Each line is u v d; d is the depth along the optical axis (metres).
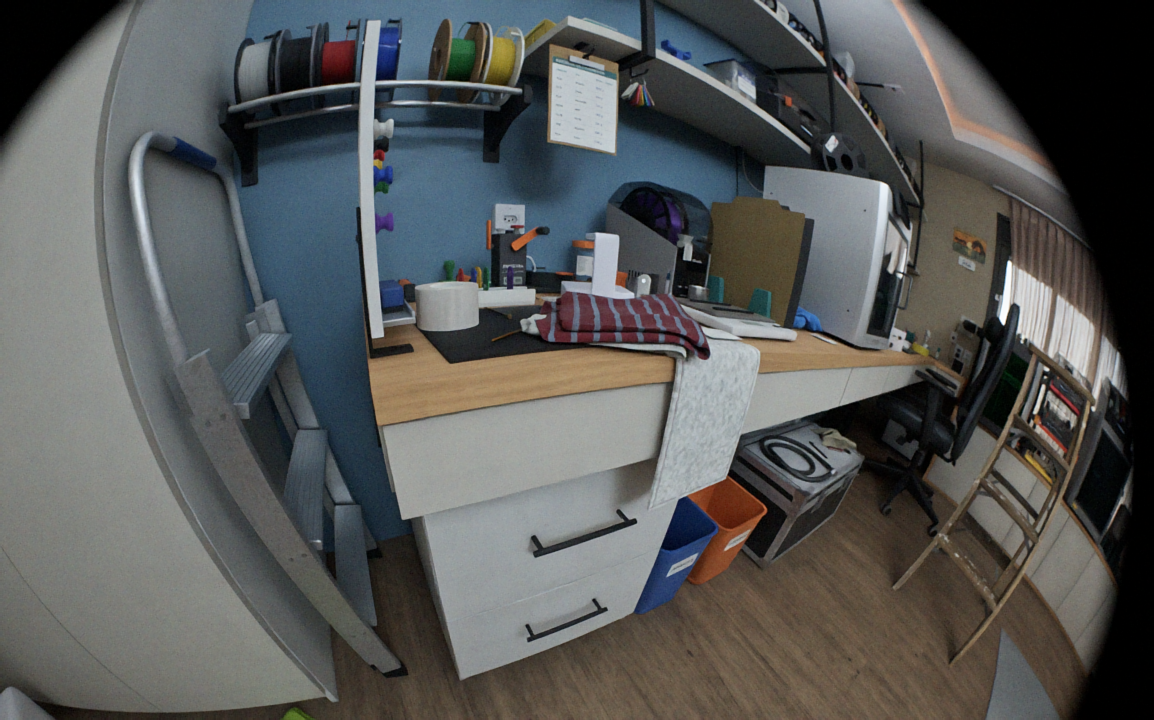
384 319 0.317
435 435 0.326
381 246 0.719
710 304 0.603
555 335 0.365
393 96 0.513
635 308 0.434
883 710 0.559
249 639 0.480
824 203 0.573
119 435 0.250
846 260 0.588
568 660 0.853
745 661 0.808
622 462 0.449
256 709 0.644
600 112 0.502
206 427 0.344
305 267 0.671
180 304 0.348
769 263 0.592
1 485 0.141
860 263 0.555
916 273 1.424
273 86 0.315
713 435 0.477
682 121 0.741
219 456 0.369
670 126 0.747
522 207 0.757
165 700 0.469
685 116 0.696
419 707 0.732
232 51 0.235
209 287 0.444
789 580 1.026
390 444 0.313
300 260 0.657
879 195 0.420
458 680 0.800
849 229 0.543
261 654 0.509
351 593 0.719
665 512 0.691
